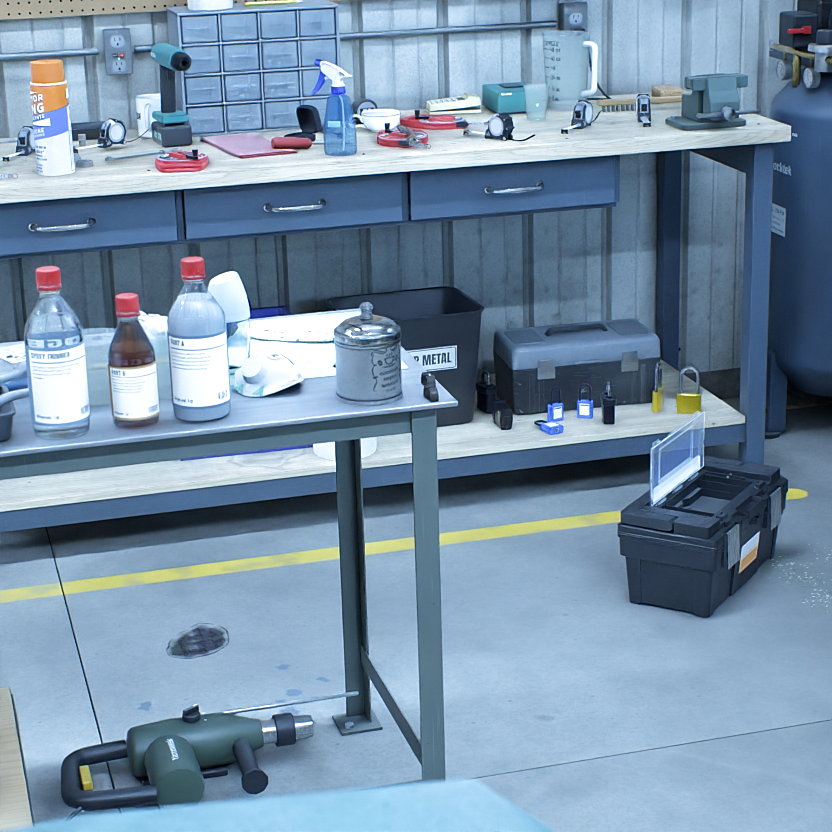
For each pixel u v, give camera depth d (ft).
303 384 9.781
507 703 12.045
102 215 13.808
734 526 13.211
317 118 14.793
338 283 16.582
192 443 9.199
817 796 10.827
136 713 12.053
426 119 15.394
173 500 14.629
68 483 14.655
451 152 14.276
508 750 11.450
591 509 15.280
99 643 13.080
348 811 4.585
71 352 8.911
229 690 12.330
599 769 11.196
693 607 13.235
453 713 11.933
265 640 13.053
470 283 16.918
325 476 14.916
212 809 4.616
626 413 15.938
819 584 13.706
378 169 14.158
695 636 12.925
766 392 16.813
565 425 15.677
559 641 12.908
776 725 11.663
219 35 15.068
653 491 13.406
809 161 15.851
